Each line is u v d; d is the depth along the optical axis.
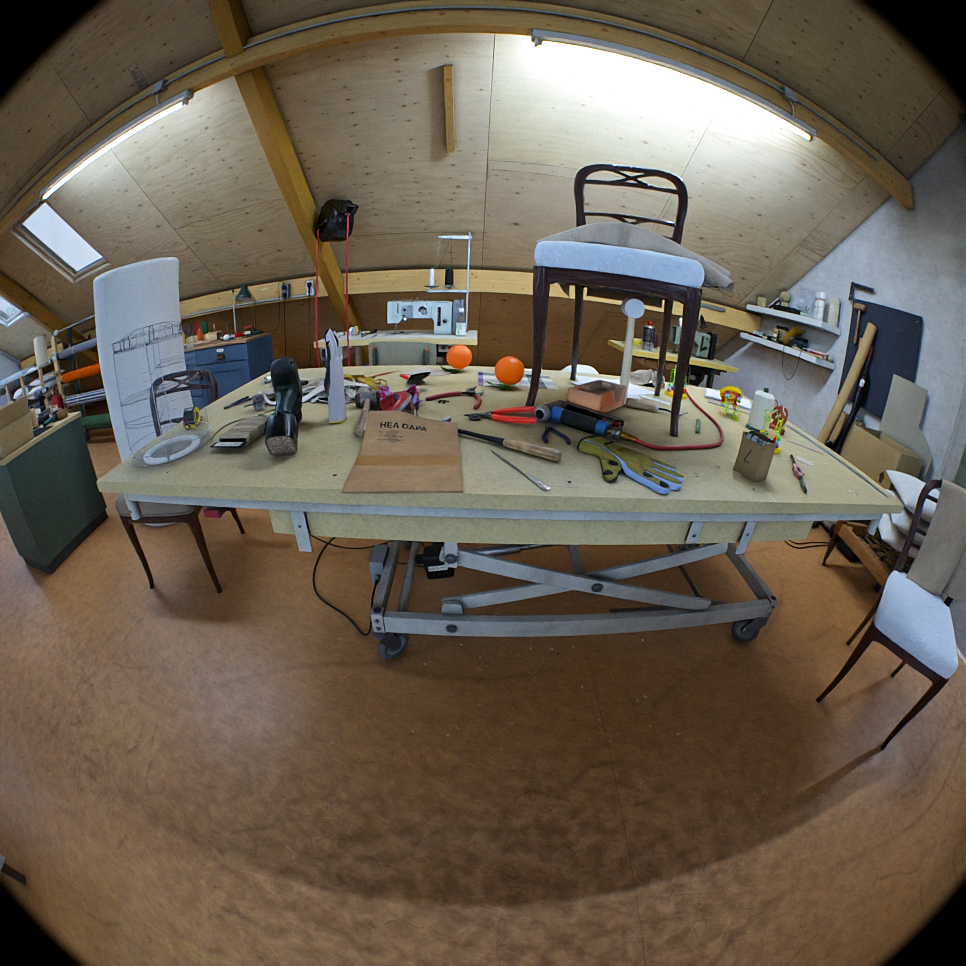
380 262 2.886
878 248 1.379
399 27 0.795
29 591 1.125
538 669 1.292
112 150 0.971
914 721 0.720
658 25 0.730
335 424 0.978
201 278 2.681
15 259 1.207
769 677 1.161
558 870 0.671
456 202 2.241
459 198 2.202
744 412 1.345
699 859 0.627
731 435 1.073
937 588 0.755
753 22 0.468
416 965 0.413
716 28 0.617
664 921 0.480
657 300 1.230
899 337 1.408
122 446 1.590
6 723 0.479
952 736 0.522
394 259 2.859
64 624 1.060
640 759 0.959
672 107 1.244
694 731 1.020
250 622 1.366
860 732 0.812
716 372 2.904
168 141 1.165
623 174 1.079
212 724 0.939
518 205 2.257
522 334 4.107
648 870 0.634
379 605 1.205
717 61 0.780
